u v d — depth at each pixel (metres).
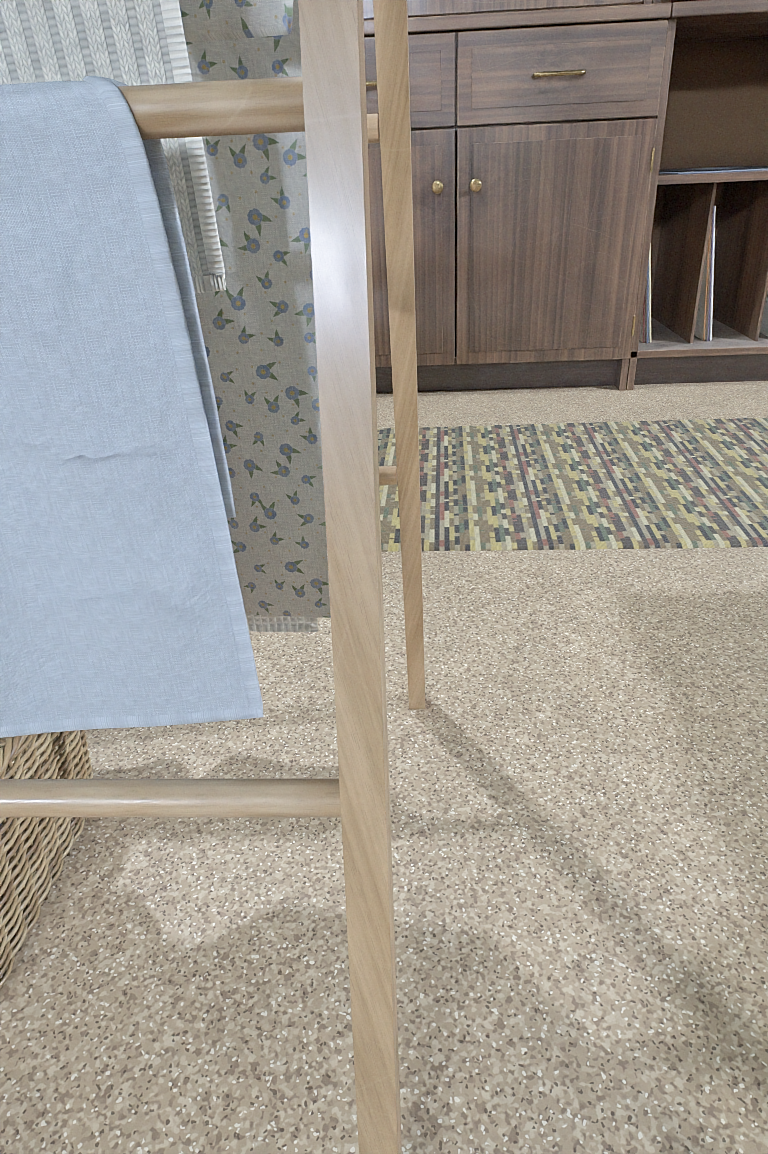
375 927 0.315
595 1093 0.486
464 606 1.020
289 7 0.363
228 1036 0.528
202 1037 0.528
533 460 1.482
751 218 1.893
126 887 0.642
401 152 0.454
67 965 0.581
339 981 0.560
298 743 0.793
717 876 0.627
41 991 0.563
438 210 1.699
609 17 1.515
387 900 0.311
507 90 1.583
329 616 0.563
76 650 0.355
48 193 0.256
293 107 0.244
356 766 0.296
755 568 1.078
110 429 0.293
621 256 1.730
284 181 0.428
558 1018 0.530
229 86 0.244
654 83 1.568
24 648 0.352
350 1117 0.480
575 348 1.835
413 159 1.652
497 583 1.071
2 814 0.318
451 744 0.781
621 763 0.747
